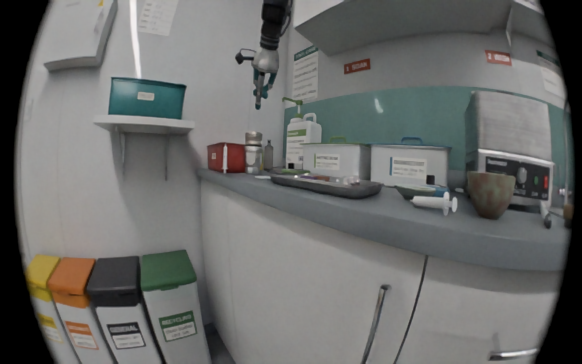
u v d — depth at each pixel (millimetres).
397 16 542
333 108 980
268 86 551
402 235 182
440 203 191
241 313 546
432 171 422
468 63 425
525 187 124
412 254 186
